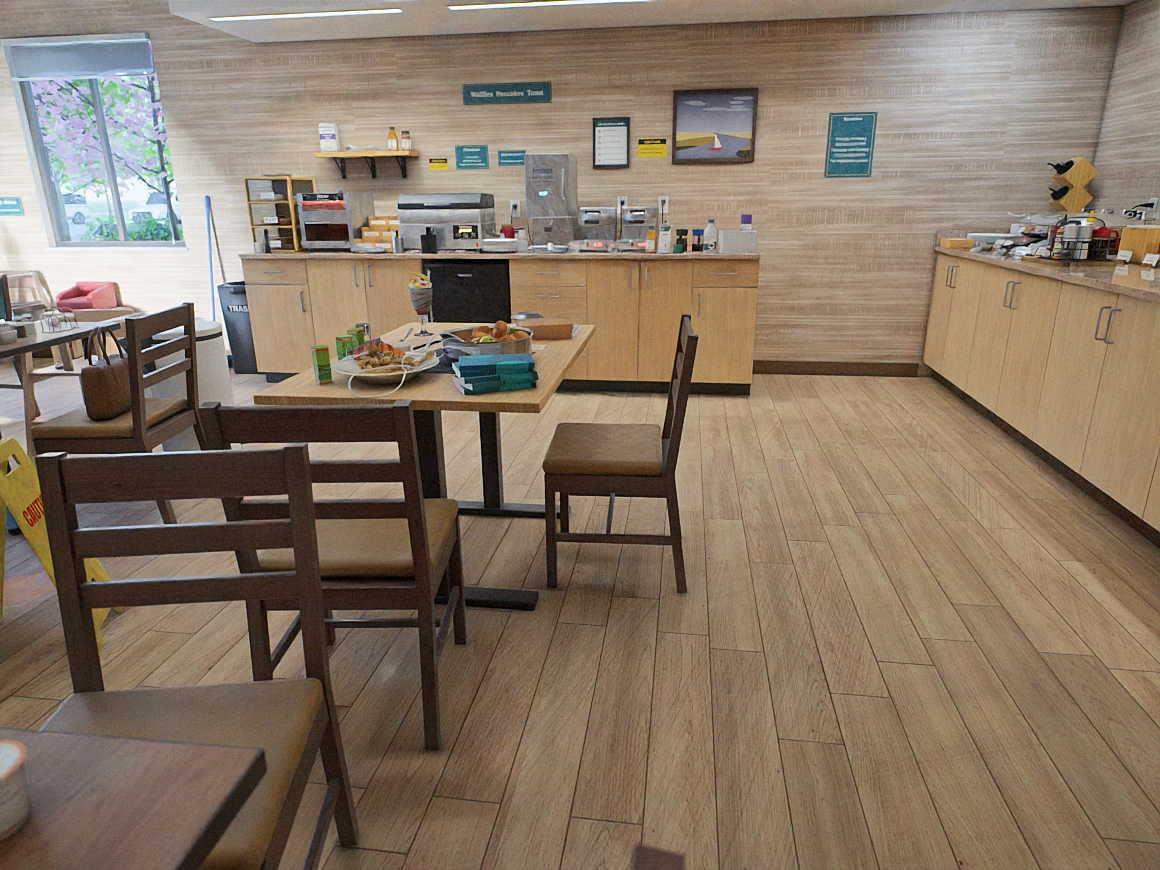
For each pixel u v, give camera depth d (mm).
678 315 4623
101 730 1163
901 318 5123
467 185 5260
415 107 5144
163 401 3056
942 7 4386
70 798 657
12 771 608
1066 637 2171
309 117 5268
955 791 1619
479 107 5084
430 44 5002
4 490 1986
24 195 5767
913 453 3708
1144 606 2327
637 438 2526
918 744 1757
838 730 1806
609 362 4781
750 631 2218
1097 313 3005
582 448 2433
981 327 4176
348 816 1461
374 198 5384
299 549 1265
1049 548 2710
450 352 2235
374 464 1544
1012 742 1760
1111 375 2892
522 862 1458
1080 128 4616
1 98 5548
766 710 1878
